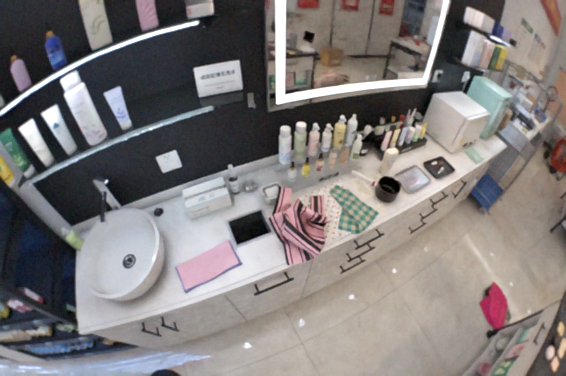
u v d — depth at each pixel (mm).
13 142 340
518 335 828
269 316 1461
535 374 377
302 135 951
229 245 867
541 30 1234
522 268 1520
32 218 630
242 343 1334
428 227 1905
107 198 775
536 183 2325
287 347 1324
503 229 1842
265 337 1366
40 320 534
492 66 1004
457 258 1685
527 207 2025
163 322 754
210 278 789
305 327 1412
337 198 1019
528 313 1207
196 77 571
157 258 712
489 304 1320
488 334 1188
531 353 514
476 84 1291
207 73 574
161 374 1110
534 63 1761
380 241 1263
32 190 608
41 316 539
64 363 978
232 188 1003
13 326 460
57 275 703
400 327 1370
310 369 1224
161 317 766
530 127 1684
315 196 1022
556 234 1709
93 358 1091
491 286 1451
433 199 1204
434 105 1254
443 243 1791
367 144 1155
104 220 680
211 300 825
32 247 727
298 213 859
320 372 1208
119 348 1113
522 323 868
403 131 1152
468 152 1276
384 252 1578
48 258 727
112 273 748
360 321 1424
